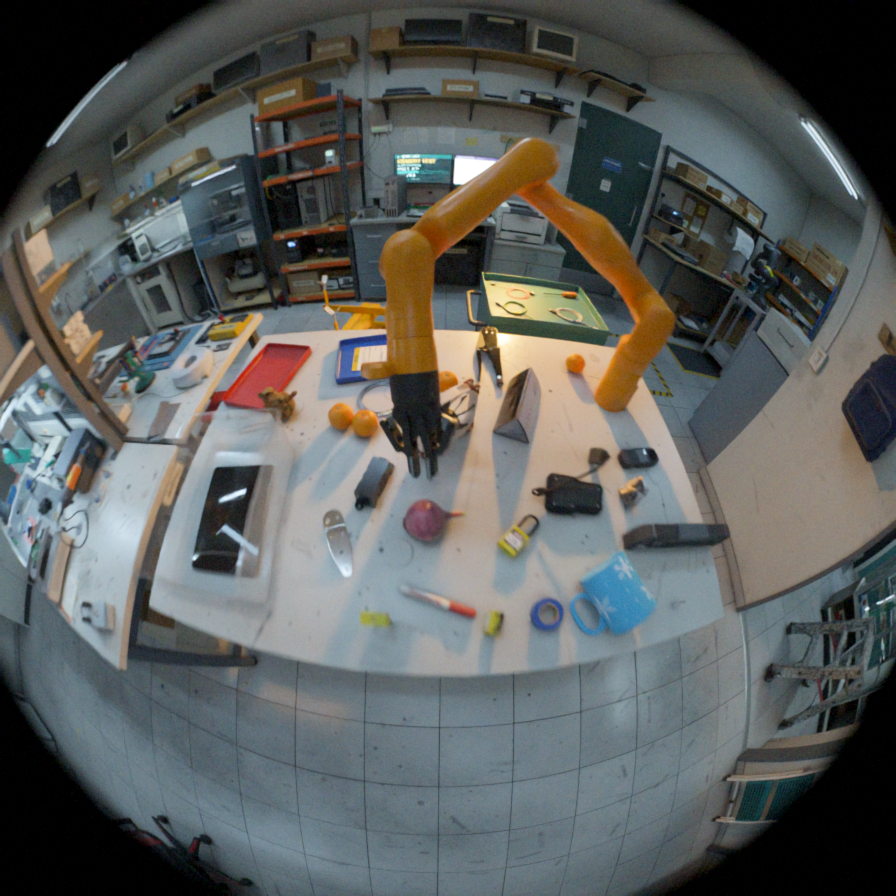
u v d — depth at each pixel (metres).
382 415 0.707
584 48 0.737
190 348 0.921
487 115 1.532
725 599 1.105
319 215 1.952
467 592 0.492
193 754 0.551
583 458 0.664
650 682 0.919
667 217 1.874
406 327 0.392
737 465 1.266
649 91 0.925
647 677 0.937
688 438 1.780
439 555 0.529
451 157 1.784
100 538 0.455
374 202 2.095
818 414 0.664
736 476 1.269
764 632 0.918
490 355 0.826
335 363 0.818
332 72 1.060
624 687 0.926
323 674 0.963
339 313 2.416
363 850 0.420
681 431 1.812
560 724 0.857
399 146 1.793
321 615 0.451
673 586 0.483
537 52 0.810
